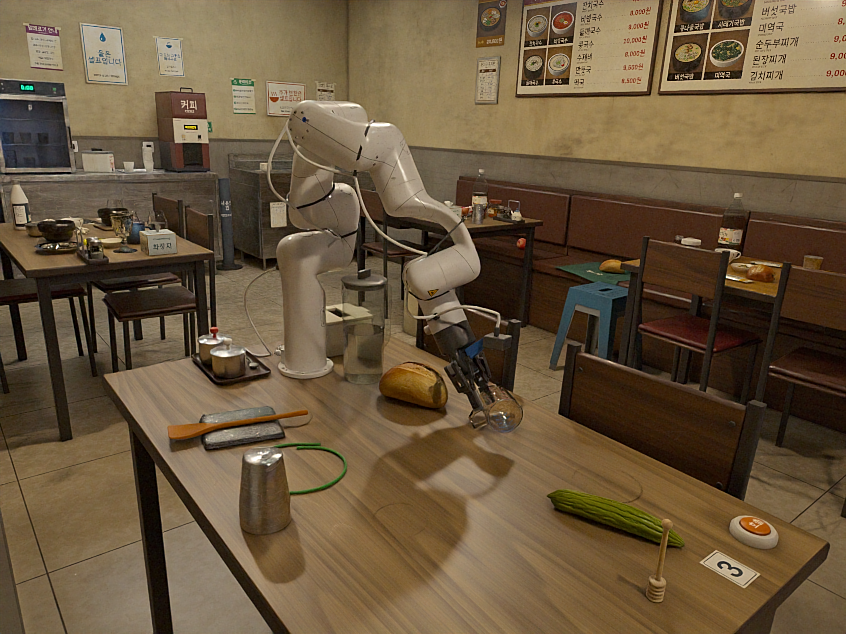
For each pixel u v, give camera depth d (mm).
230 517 880
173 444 1071
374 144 1063
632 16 3672
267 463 827
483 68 4682
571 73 4066
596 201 3994
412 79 5356
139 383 1311
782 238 3161
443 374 1422
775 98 3165
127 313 2636
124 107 4947
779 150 3190
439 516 901
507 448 1101
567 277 3857
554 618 720
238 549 815
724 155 3410
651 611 736
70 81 4674
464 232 1129
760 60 3171
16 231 2930
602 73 3889
